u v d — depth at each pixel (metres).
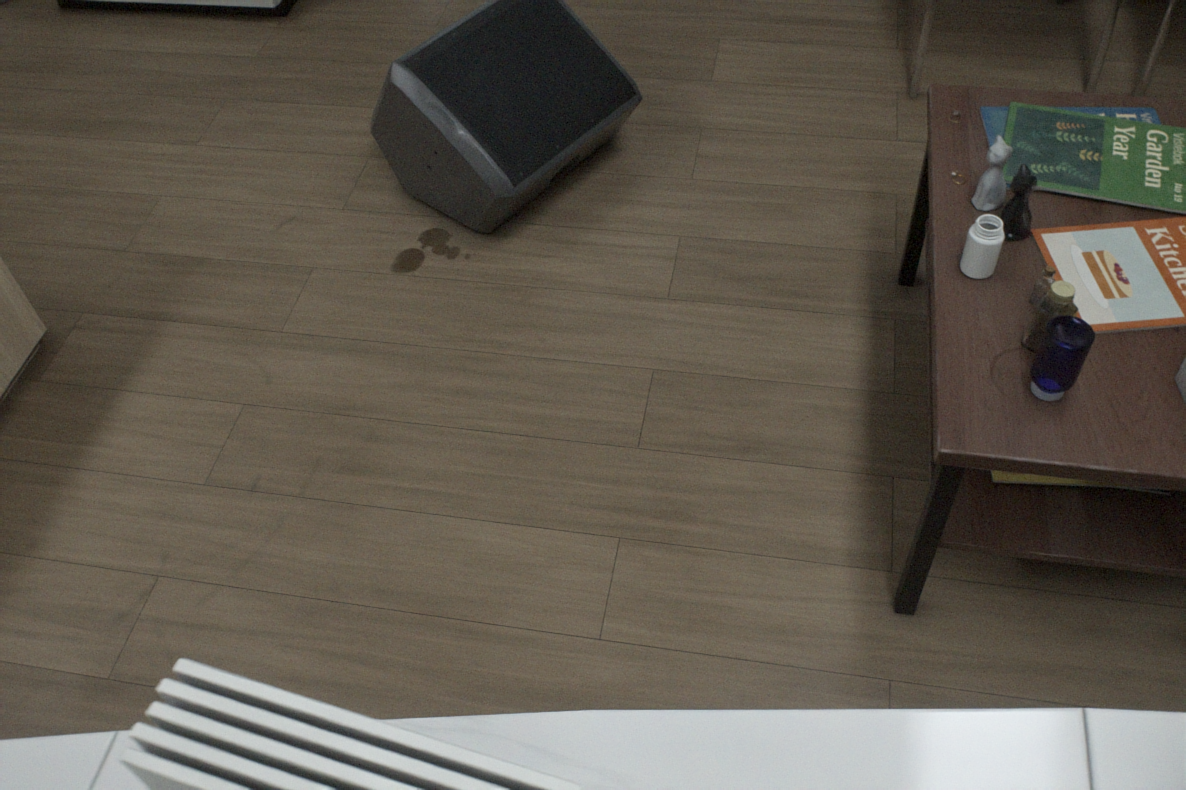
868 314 2.094
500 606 1.729
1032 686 1.591
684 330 2.094
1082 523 1.560
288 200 2.422
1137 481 1.311
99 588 1.792
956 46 2.663
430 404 2.010
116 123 2.658
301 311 2.190
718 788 0.426
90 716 1.645
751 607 1.702
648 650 1.665
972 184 1.655
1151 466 1.303
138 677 1.683
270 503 1.885
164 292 2.250
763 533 1.789
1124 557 1.520
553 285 2.196
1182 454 1.311
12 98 2.761
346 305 2.193
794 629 1.673
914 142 2.428
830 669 1.627
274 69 2.771
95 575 1.809
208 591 1.777
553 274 2.217
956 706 1.578
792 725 0.441
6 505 1.915
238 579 1.789
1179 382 1.374
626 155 2.455
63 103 2.731
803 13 2.797
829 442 1.901
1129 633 1.636
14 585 1.805
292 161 2.514
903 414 1.932
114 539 1.855
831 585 1.719
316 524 1.851
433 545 1.810
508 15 2.243
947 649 1.637
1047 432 1.344
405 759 0.226
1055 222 1.590
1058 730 0.433
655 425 1.948
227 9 2.950
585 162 2.447
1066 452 1.323
